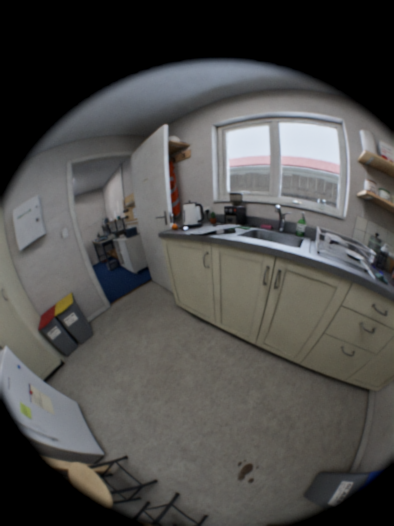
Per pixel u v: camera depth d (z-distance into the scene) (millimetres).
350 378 650
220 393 868
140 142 917
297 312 727
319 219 796
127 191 1880
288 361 1039
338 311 558
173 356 1119
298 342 825
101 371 900
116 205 2375
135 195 1325
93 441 334
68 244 904
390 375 391
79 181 1286
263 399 808
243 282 850
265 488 246
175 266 1175
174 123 740
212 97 353
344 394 677
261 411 736
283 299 744
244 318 1013
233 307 1020
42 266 672
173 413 729
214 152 902
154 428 615
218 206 1226
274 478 303
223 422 691
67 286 1034
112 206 2528
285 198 928
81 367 870
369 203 460
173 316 1520
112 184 2055
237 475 364
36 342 495
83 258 1127
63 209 672
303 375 913
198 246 893
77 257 1061
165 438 568
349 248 739
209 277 989
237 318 1058
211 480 335
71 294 1037
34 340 474
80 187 1594
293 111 289
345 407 584
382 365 441
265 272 677
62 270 929
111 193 2267
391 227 409
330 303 571
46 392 273
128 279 2286
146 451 457
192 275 1102
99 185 2170
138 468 323
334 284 518
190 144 900
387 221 415
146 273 2432
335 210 732
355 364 589
